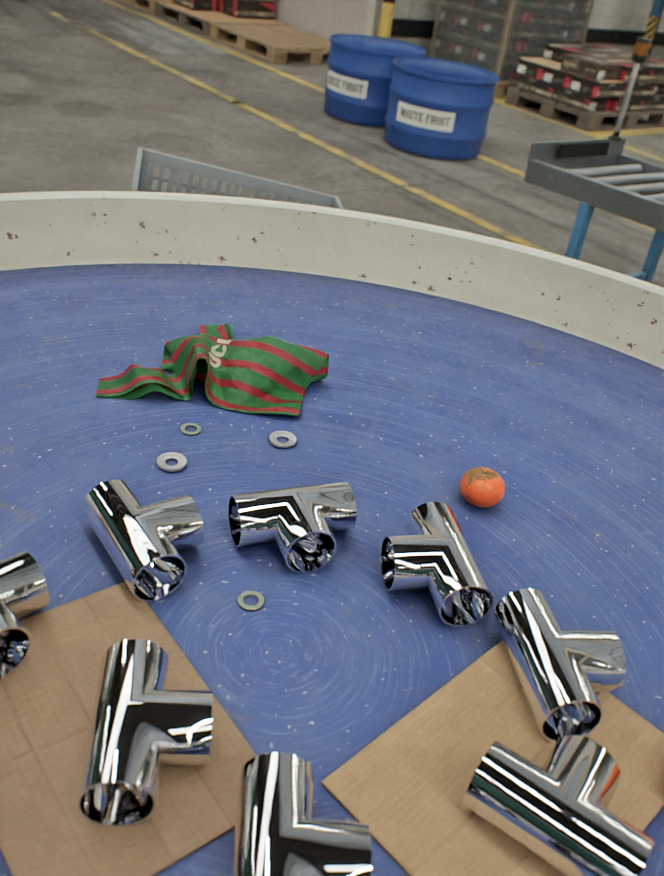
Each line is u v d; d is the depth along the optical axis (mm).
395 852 673
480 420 1269
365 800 708
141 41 7994
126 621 841
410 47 6512
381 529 1019
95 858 639
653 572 1017
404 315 1559
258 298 1539
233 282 1585
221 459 1099
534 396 1356
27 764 698
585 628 921
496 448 1208
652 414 1355
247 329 1427
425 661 851
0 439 1075
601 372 1460
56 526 951
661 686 864
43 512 968
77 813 667
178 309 1457
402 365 1389
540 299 1599
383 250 1653
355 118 6253
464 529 1040
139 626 838
